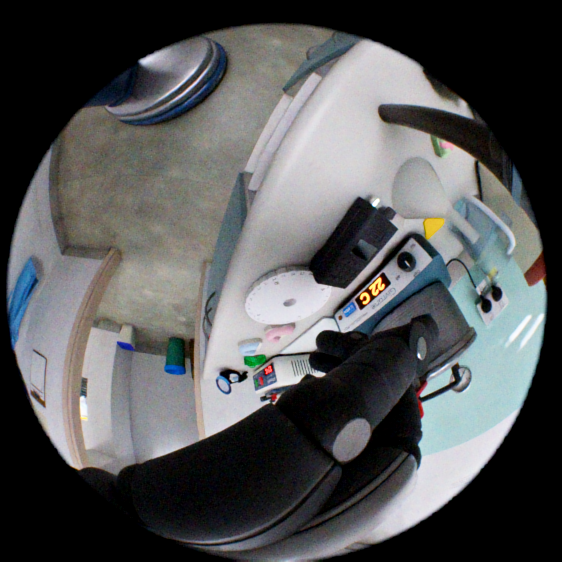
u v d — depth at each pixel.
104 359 1.225
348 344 0.109
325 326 0.405
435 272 0.186
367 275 0.283
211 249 1.168
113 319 1.506
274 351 0.506
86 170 0.321
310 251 0.215
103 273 0.731
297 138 0.105
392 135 0.092
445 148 0.068
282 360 0.517
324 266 0.202
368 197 0.159
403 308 0.229
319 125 0.093
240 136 0.608
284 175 0.132
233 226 0.416
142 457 0.987
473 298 0.255
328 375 0.051
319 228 0.188
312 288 0.263
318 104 0.076
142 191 0.671
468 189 0.122
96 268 0.713
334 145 0.109
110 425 0.771
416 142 0.090
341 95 0.064
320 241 0.204
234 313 0.295
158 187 0.698
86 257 0.686
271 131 0.524
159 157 0.558
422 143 0.088
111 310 1.374
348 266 0.196
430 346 0.054
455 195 0.142
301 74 0.185
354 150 0.113
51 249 0.355
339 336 0.119
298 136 0.103
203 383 0.716
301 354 0.598
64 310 0.420
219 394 0.716
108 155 0.363
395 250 0.241
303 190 0.147
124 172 0.518
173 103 0.258
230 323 0.320
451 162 0.094
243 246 0.194
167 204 0.806
